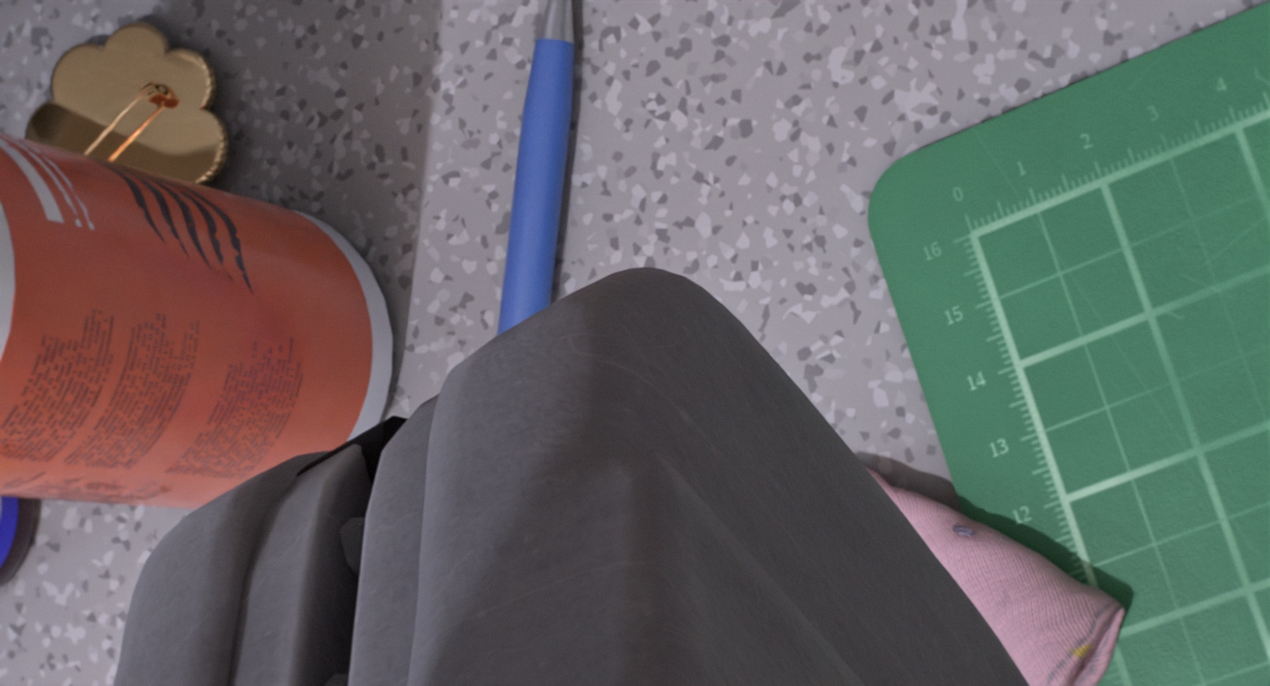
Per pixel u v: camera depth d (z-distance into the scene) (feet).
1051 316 1.633
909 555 0.376
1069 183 1.635
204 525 0.345
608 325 0.328
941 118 1.681
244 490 0.348
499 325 1.764
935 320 1.662
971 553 1.605
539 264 1.757
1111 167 1.626
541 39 1.768
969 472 1.645
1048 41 1.658
